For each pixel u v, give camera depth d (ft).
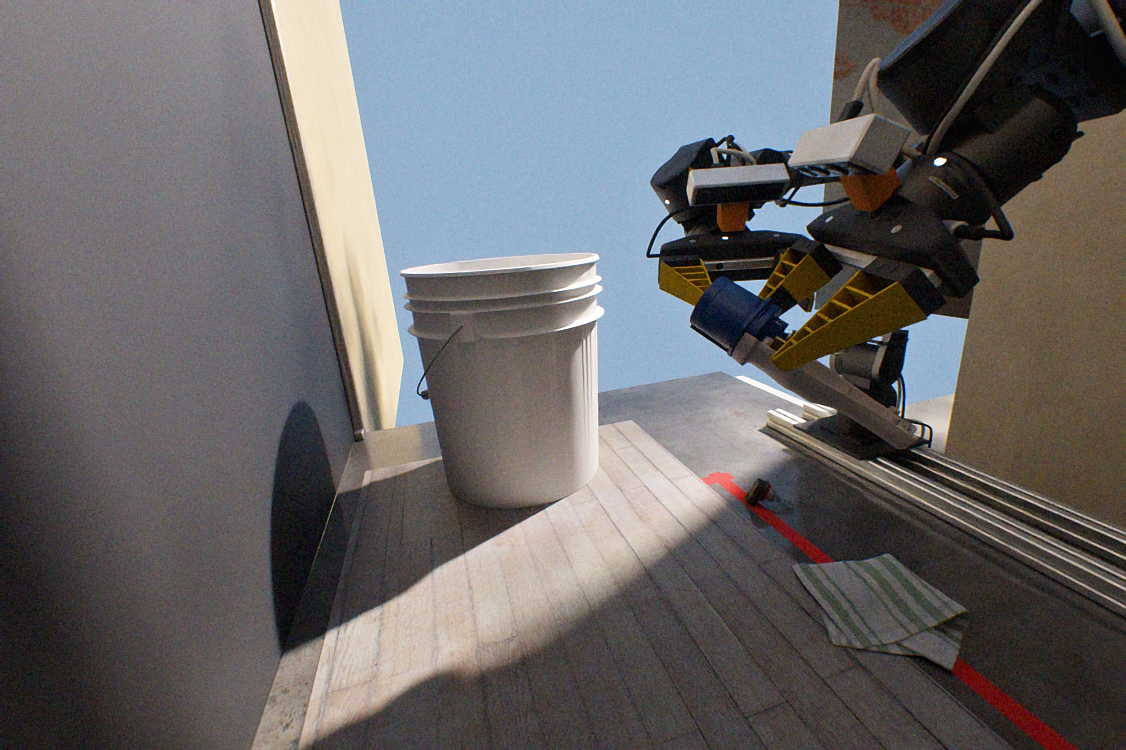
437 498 2.421
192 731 1.036
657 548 1.918
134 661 0.898
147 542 0.987
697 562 1.822
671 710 1.277
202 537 1.195
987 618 1.478
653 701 1.305
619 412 3.356
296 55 5.498
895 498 2.123
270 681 1.441
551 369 2.101
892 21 15.350
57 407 0.812
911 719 1.203
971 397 5.118
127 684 0.871
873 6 15.020
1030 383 4.577
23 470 0.730
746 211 1.498
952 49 0.840
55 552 0.764
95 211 0.986
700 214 1.706
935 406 8.479
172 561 1.060
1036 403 4.554
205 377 1.336
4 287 0.746
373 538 2.133
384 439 3.213
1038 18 0.819
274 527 1.653
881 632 1.441
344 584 1.856
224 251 1.595
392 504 2.398
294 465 1.955
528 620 1.613
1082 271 4.086
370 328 8.209
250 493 1.506
